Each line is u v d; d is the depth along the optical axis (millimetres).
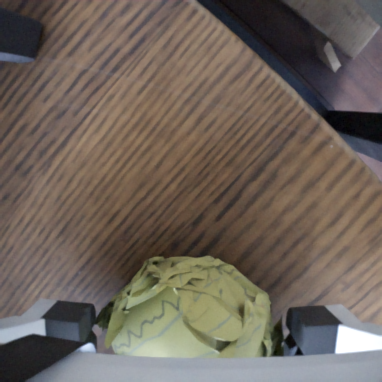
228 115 101
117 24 99
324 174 101
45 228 114
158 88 102
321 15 535
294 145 100
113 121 105
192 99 101
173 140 104
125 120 104
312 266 106
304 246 105
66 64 103
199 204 106
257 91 99
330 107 796
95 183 109
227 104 100
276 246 106
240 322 78
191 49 98
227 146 102
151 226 109
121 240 111
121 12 99
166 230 109
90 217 111
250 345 76
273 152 101
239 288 92
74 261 115
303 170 101
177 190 106
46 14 101
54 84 105
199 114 102
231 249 108
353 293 106
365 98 782
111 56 101
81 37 101
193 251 109
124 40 100
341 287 106
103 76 103
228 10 783
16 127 109
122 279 114
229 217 106
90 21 100
